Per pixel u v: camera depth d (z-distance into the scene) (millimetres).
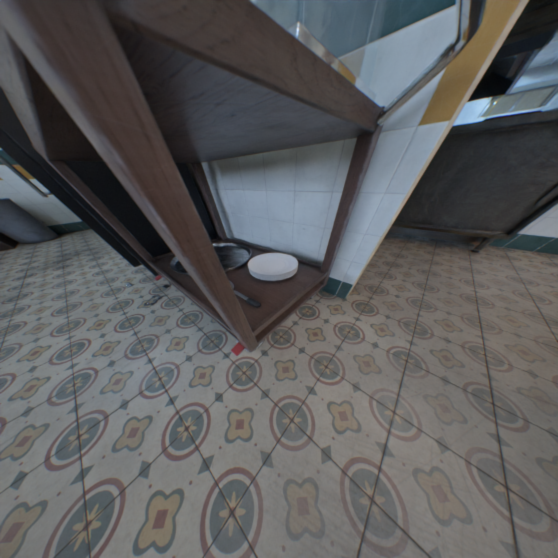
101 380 505
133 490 322
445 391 444
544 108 3694
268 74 125
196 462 351
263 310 471
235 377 497
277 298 515
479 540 265
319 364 520
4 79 138
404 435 374
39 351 602
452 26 231
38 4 58
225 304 242
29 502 315
